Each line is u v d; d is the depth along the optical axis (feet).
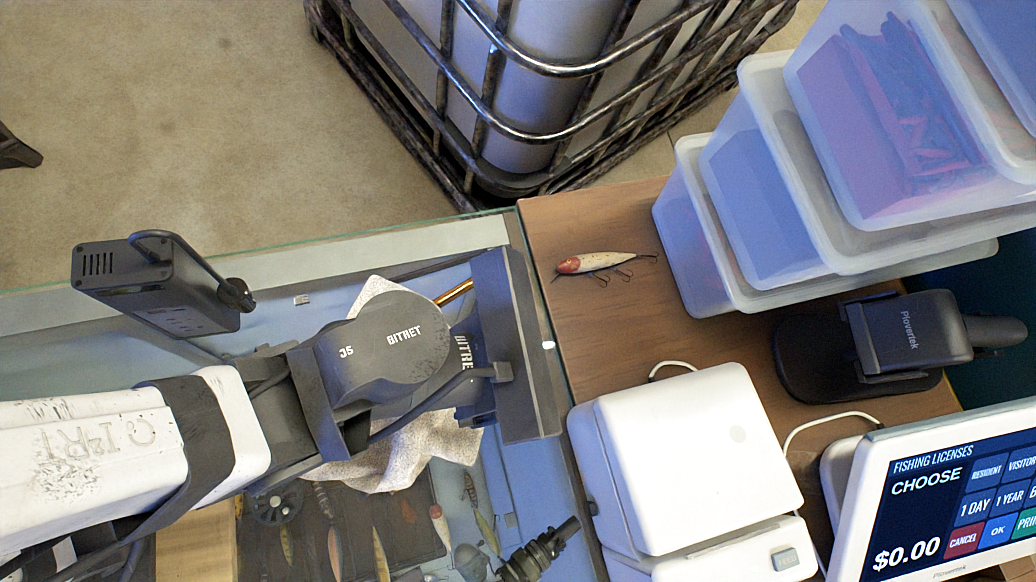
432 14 3.690
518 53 3.031
